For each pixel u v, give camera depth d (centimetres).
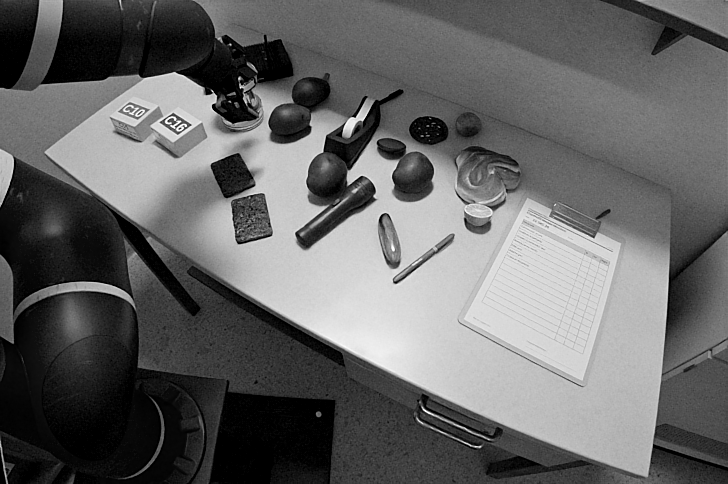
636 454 51.0
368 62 101.8
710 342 75.6
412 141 88.1
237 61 63.2
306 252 66.2
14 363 25.9
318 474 107.7
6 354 25.3
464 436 123.4
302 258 65.3
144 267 142.6
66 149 70.9
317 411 120.6
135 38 30.6
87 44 26.4
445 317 62.4
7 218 31.4
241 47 66.2
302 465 108.6
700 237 96.3
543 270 70.5
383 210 74.6
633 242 78.2
